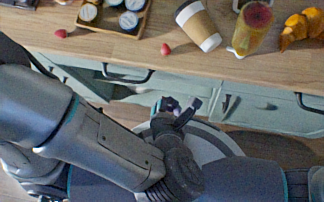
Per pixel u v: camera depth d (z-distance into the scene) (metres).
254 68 0.621
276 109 0.968
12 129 0.217
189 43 0.644
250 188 0.366
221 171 0.380
